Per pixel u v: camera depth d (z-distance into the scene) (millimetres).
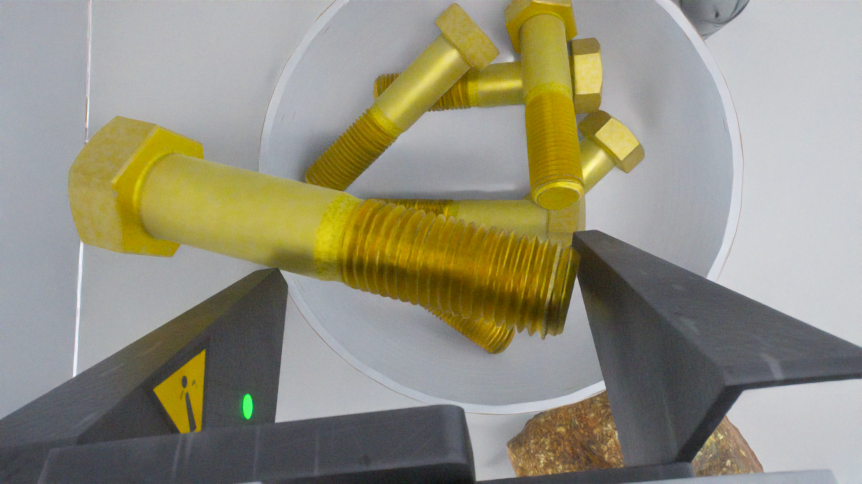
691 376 90
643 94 400
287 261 172
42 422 91
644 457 125
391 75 401
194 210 175
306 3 442
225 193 174
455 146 429
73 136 445
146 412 101
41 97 411
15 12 388
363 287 171
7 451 84
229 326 138
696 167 380
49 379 441
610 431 373
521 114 425
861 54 419
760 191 427
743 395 434
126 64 453
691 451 100
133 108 454
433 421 75
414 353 403
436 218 166
